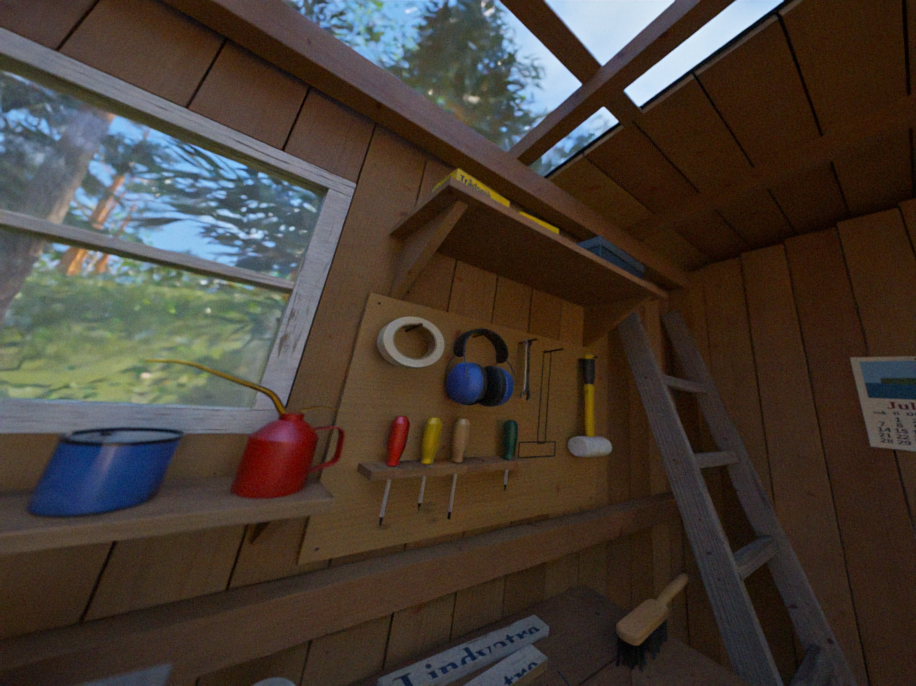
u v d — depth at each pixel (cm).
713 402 100.6
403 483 51.5
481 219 51.1
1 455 30.5
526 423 69.8
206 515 29.3
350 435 48.0
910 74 62.3
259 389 37.1
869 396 83.1
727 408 105.6
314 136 54.3
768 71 62.2
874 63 60.6
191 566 36.8
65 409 33.4
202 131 44.9
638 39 55.9
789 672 80.0
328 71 50.9
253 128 48.7
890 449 78.3
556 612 62.0
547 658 49.0
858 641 73.8
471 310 68.0
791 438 92.0
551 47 58.8
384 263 57.9
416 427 54.5
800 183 90.0
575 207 87.6
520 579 63.4
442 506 54.8
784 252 106.3
